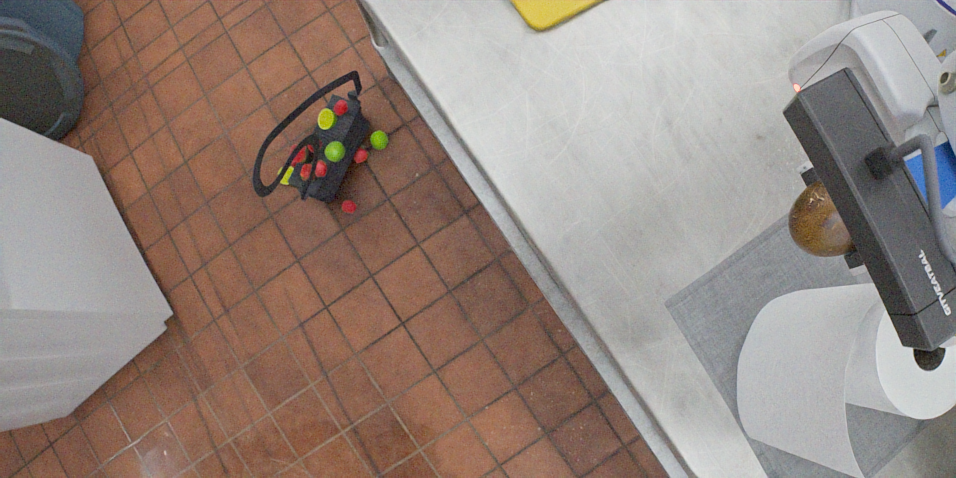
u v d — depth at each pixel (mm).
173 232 1563
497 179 660
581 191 659
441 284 1553
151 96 1617
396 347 1530
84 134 1601
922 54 250
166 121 1606
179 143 1598
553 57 680
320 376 1517
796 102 220
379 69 1629
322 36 1642
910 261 200
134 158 1591
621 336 639
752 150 668
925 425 625
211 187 1581
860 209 208
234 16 1652
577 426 1508
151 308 1368
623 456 1498
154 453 1479
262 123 1606
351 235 1567
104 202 1449
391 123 1608
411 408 1510
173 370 1512
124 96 1617
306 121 1607
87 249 1228
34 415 1293
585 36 684
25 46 1244
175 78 1625
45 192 1172
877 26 251
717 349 637
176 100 1615
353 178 1587
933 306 196
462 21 685
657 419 628
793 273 649
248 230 1566
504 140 666
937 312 195
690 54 683
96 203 1400
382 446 1496
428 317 1541
